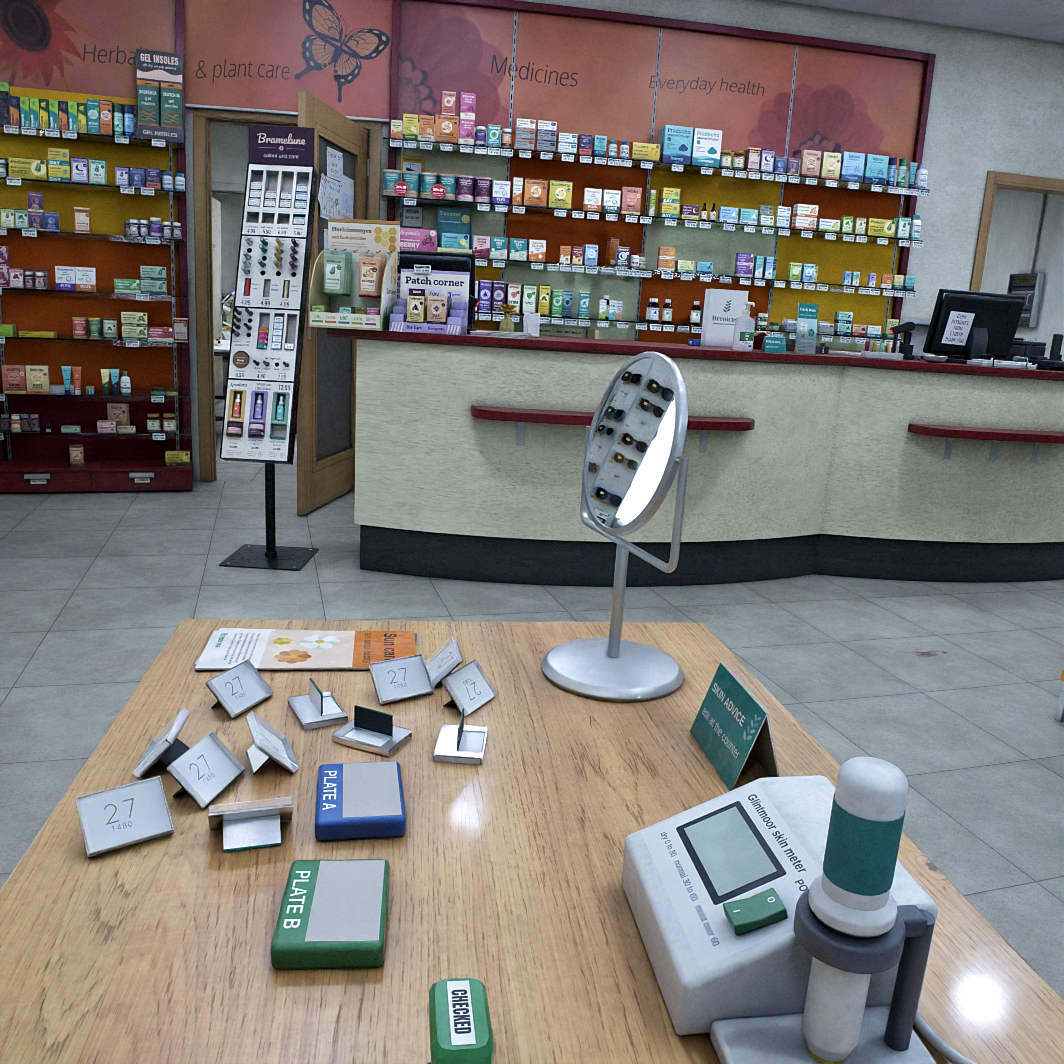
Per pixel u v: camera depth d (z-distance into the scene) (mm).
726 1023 422
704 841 508
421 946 486
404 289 3548
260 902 513
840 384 3839
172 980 448
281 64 4763
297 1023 426
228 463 5907
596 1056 418
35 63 4465
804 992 429
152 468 4875
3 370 4560
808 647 3123
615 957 486
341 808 588
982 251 5607
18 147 4532
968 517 3979
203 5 4634
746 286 5459
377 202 5040
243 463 5938
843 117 5290
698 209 5074
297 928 470
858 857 366
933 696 2752
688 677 883
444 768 680
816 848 471
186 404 5106
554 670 853
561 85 5017
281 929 468
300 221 3584
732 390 3592
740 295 4001
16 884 511
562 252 5022
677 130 4948
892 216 5484
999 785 2213
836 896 376
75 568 3501
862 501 3950
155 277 4709
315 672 841
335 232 3562
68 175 4447
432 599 3399
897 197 5459
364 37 4790
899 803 361
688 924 454
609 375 3457
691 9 5009
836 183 5118
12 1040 401
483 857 571
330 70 4806
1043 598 3894
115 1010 425
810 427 3805
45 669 2555
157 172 4587
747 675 897
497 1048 419
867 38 5189
